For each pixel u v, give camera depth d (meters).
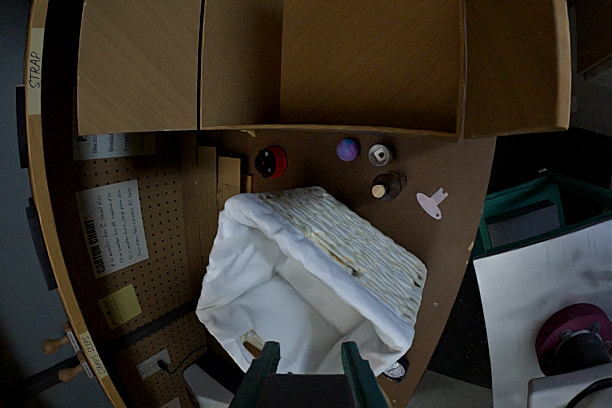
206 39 0.309
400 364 0.422
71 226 0.440
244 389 0.120
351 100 0.397
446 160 0.342
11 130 0.321
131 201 0.554
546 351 0.330
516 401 0.405
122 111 0.257
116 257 0.543
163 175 0.616
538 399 0.239
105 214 0.504
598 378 0.187
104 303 0.526
